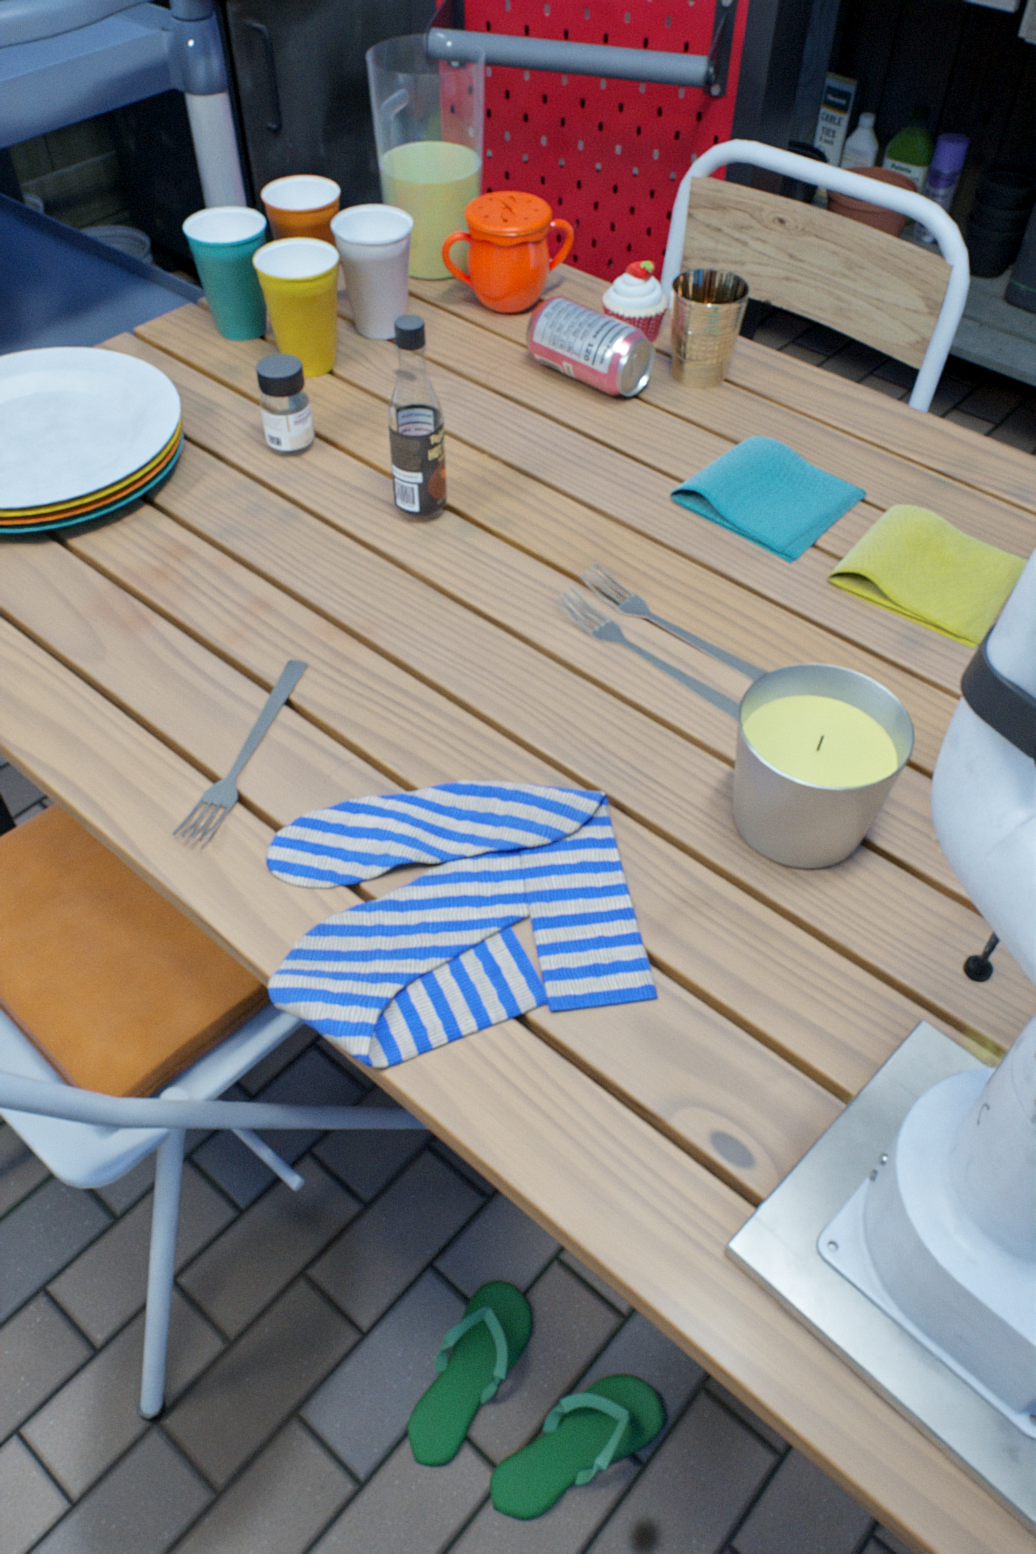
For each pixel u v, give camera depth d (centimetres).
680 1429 123.0
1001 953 74.3
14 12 110.5
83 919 103.9
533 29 148.2
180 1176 101.1
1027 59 238.4
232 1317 129.9
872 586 97.0
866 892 77.4
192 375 118.6
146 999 98.6
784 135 197.9
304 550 100.3
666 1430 122.9
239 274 116.9
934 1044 68.8
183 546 100.6
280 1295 131.5
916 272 128.1
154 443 103.0
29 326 166.7
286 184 123.7
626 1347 128.2
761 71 144.7
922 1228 54.2
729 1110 67.3
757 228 138.5
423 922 74.9
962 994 72.4
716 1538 116.7
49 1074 99.4
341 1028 68.8
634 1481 119.9
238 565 99.0
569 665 91.9
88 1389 125.1
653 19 143.8
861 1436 56.4
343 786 83.0
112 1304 130.7
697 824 81.0
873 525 102.0
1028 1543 53.6
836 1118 65.8
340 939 74.2
